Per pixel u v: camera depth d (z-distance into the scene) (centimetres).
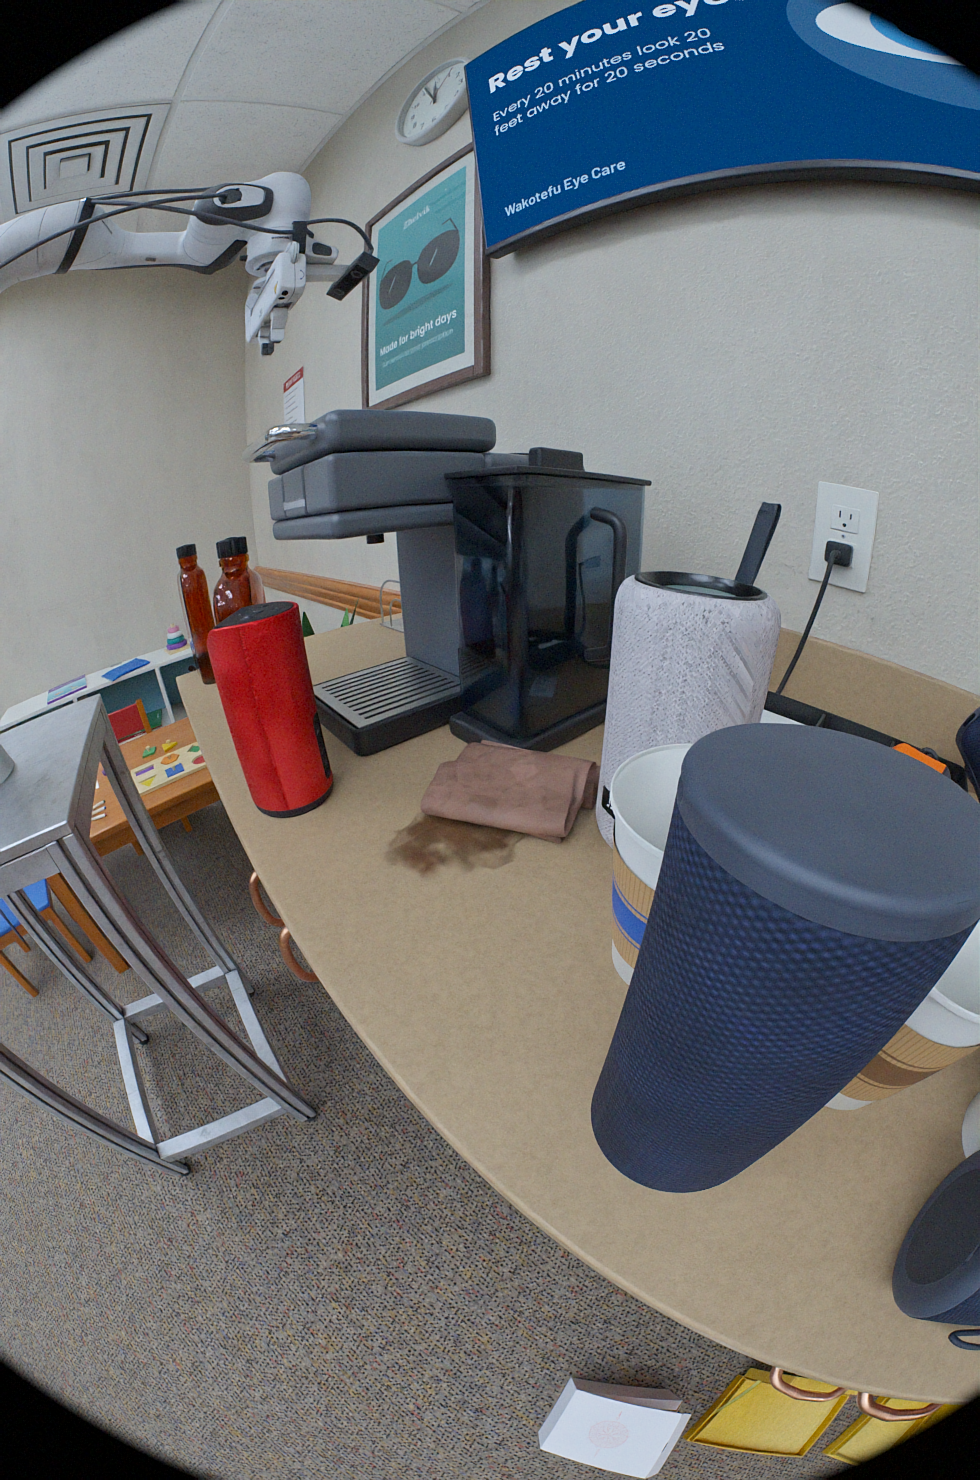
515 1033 19.5
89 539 135.1
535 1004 21.0
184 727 139.5
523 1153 14.1
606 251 40.2
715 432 44.9
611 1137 12.2
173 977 44.4
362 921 25.6
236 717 29.4
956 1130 9.6
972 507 27.0
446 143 40.0
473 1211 58.9
